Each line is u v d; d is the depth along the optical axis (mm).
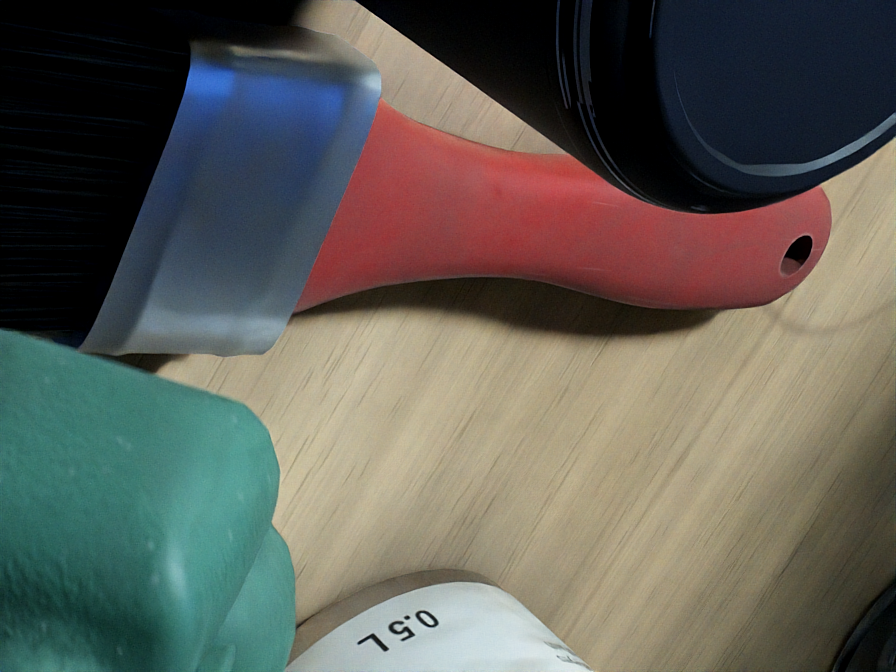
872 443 512
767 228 407
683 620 500
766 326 455
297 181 318
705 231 394
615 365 428
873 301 478
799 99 241
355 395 383
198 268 315
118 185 301
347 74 316
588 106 226
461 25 237
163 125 298
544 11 221
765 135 241
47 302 307
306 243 326
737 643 523
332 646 402
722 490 480
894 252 472
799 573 524
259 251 321
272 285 326
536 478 432
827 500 513
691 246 394
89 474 87
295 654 403
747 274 411
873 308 479
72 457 87
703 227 393
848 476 513
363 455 394
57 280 302
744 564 504
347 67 316
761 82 235
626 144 230
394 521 410
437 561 426
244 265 320
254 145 309
